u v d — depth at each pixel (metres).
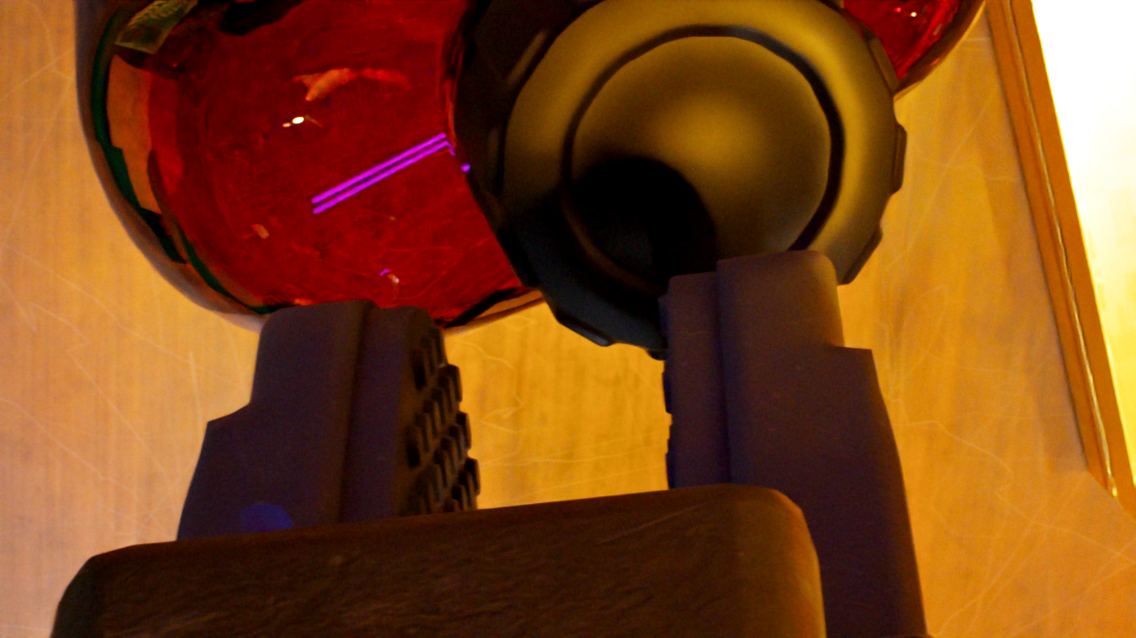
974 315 0.444
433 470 0.177
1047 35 0.403
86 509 0.428
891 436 0.160
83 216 0.413
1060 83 0.406
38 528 0.428
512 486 0.440
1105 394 0.431
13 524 0.427
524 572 0.109
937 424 0.450
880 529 0.153
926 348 0.445
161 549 0.114
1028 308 0.446
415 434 0.170
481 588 0.109
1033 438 0.454
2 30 0.401
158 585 0.112
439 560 0.111
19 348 0.418
